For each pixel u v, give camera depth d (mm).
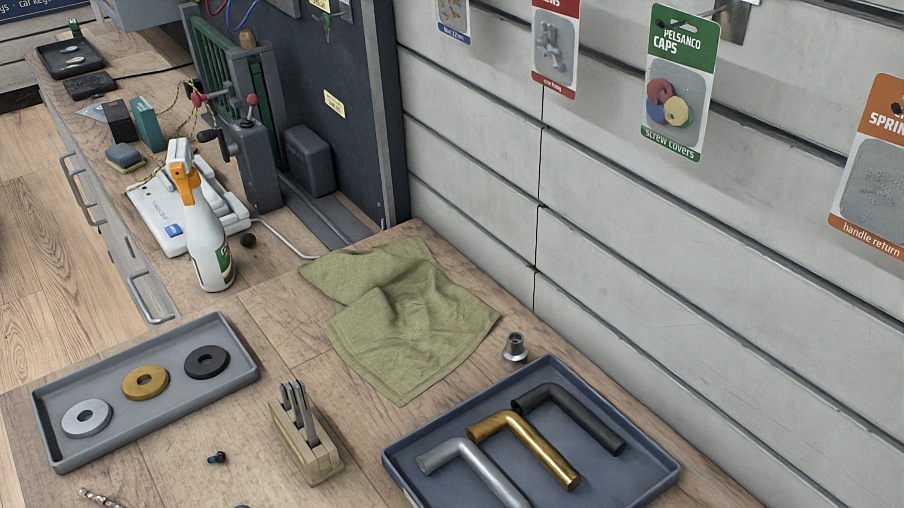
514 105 790
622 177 687
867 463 577
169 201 1192
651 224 679
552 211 824
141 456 766
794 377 609
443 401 810
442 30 774
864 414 561
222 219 1120
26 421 811
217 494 726
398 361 857
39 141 3165
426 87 933
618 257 746
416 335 889
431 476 728
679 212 643
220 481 738
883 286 506
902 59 437
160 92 1583
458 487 716
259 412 808
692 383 720
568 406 771
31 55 1784
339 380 841
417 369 848
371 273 917
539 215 830
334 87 1078
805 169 521
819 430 606
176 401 819
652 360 765
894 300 503
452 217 1015
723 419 702
